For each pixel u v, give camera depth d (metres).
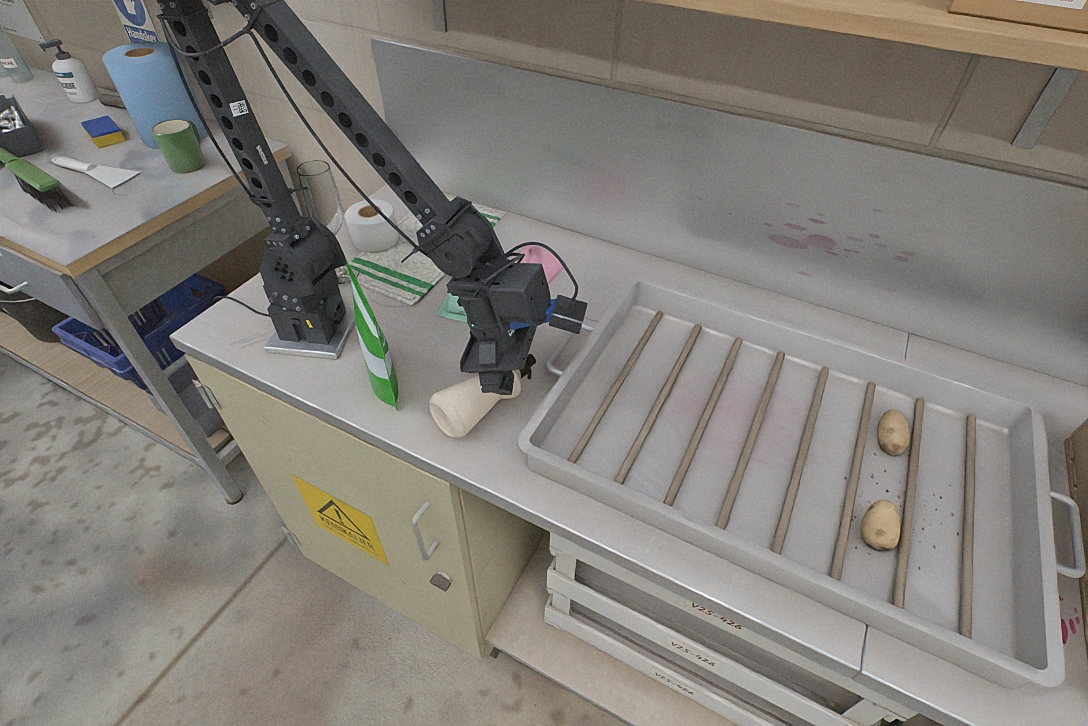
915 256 0.942
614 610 1.121
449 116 1.201
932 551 0.742
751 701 1.221
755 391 0.926
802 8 0.608
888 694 0.648
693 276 1.134
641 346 0.975
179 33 0.681
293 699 1.425
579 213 1.200
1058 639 0.614
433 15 1.093
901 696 0.638
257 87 1.449
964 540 0.741
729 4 0.637
